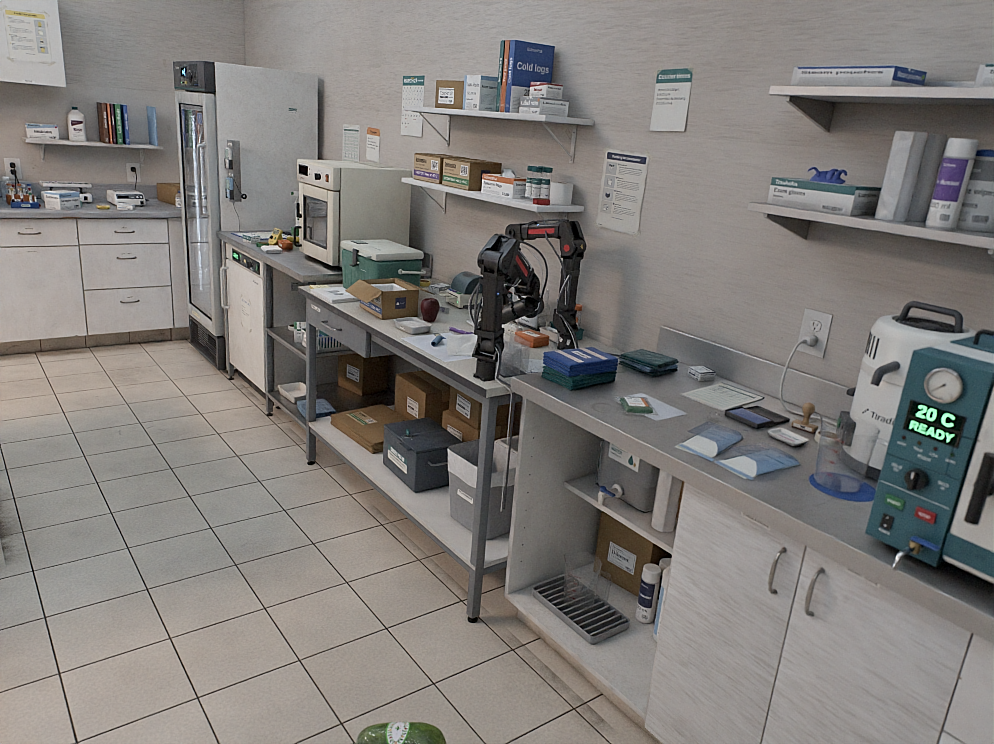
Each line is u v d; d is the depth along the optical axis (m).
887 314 1.993
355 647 2.407
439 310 3.113
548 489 2.490
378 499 3.336
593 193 2.808
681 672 1.899
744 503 1.640
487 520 2.461
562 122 2.672
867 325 2.039
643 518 2.325
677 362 2.438
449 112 3.085
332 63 4.387
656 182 2.561
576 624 2.353
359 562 2.860
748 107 2.246
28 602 2.498
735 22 2.248
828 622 1.549
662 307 2.608
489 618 2.600
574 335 2.675
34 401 4.068
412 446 2.925
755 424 2.009
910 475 1.364
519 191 2.922
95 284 4.793
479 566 2.503
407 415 3.615
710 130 2.363
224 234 4.240
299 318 4.118
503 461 2.779
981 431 1.288
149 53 5.127
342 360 4.195
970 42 1.767
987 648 1.312
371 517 3.183
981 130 1.770
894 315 1.787
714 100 2.338
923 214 1.825
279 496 3.292
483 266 2.236
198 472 3.445
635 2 2.540
